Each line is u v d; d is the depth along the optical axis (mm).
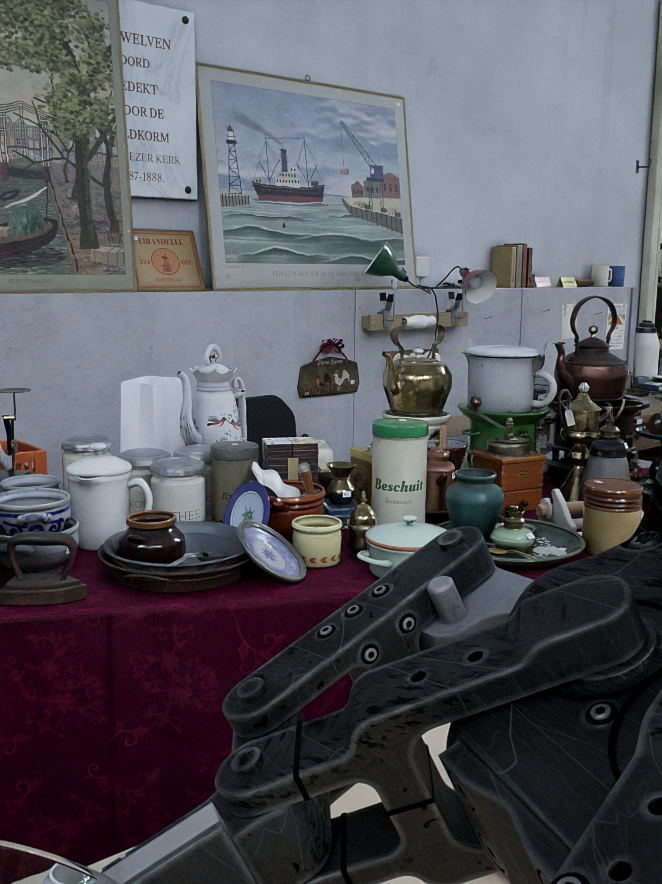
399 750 137
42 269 2588
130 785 1583
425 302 3538
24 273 2556
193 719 1574
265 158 3073
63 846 1583
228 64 2981
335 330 3273
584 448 2219
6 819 1546
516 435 2277
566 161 4145
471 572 178
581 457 2211
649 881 94
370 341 3387
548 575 161
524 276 3894
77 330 2658
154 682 1568
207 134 2930
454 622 172
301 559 1719
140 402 2155
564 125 4099
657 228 4596
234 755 150
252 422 2987
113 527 1818
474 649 140
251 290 3045
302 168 3171
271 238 3093
